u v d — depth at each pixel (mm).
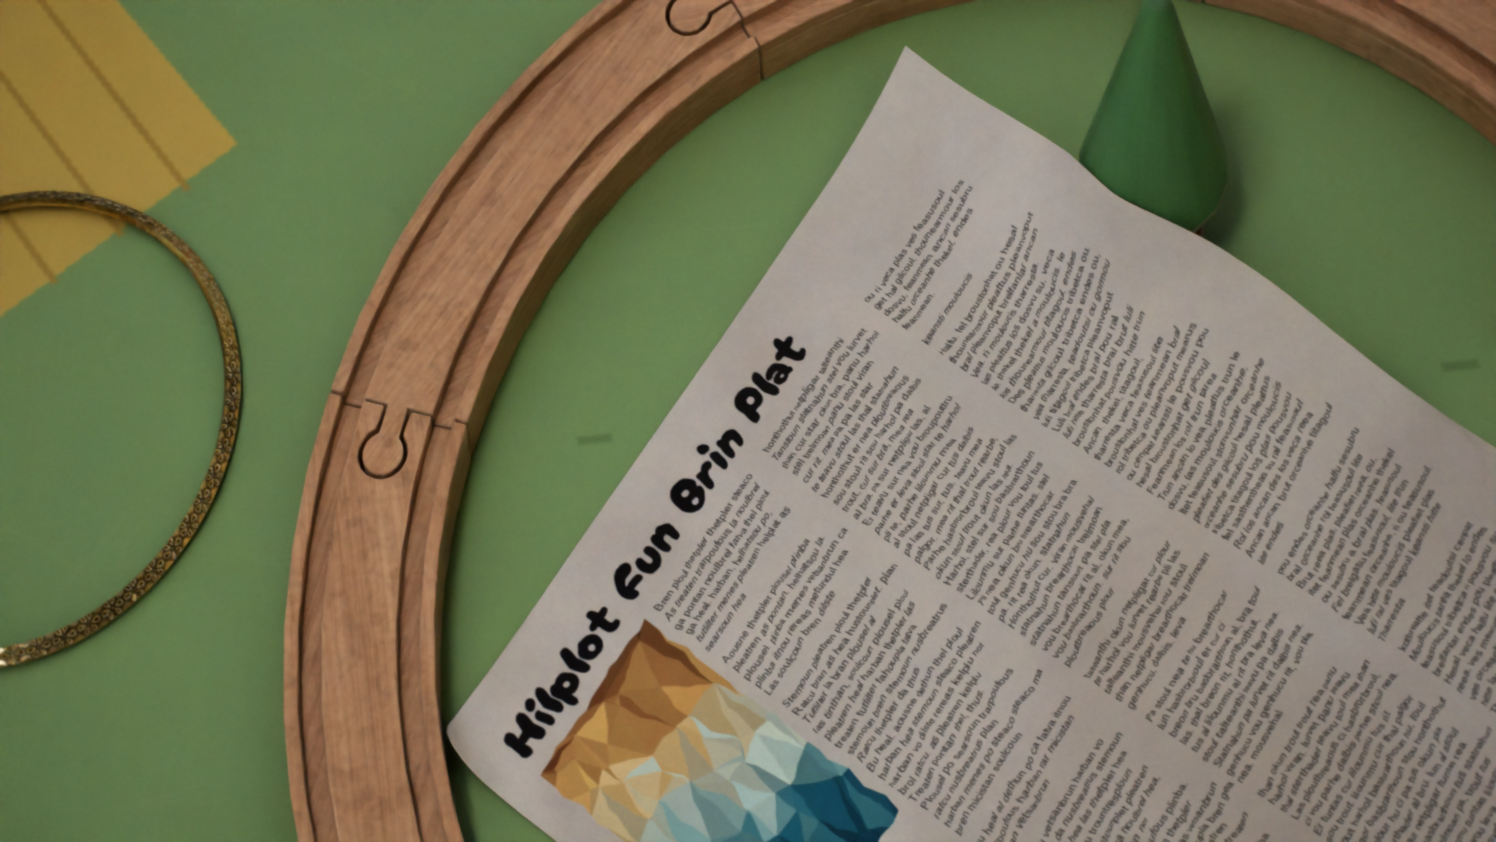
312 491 945
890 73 1020
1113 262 960
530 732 916
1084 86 1013
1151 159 944
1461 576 921
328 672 916
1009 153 984
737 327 977
